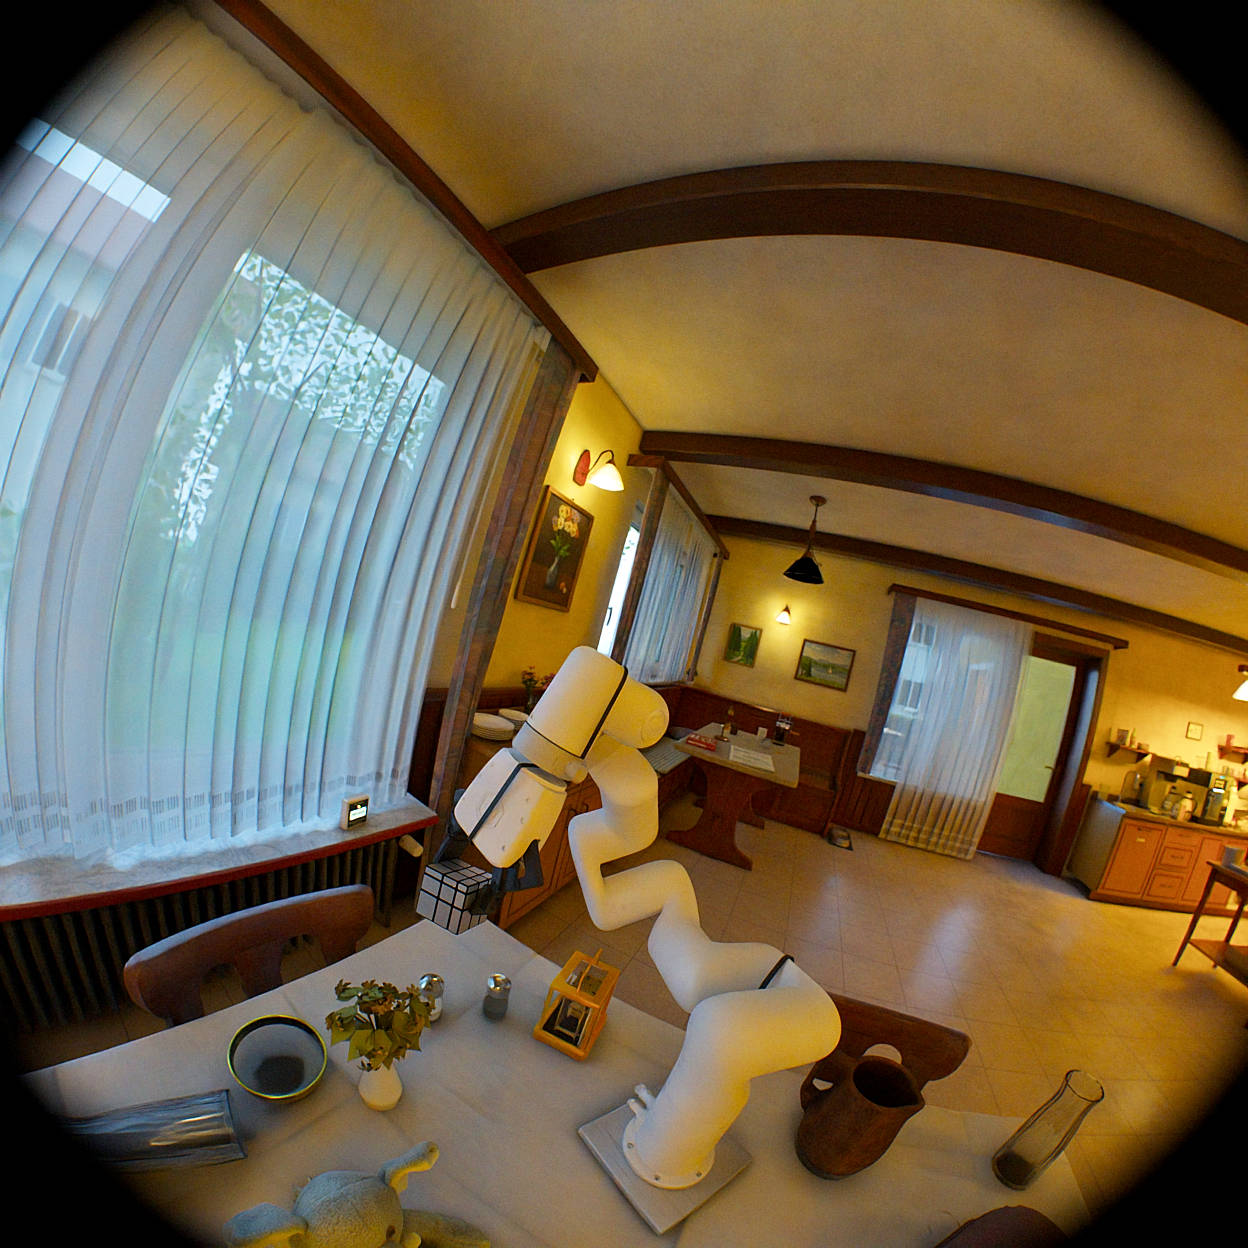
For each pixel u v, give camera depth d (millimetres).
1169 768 2043
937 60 334
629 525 2749
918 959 1622
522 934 1513
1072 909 1987
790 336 1420
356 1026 290
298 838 901
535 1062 427
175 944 307
